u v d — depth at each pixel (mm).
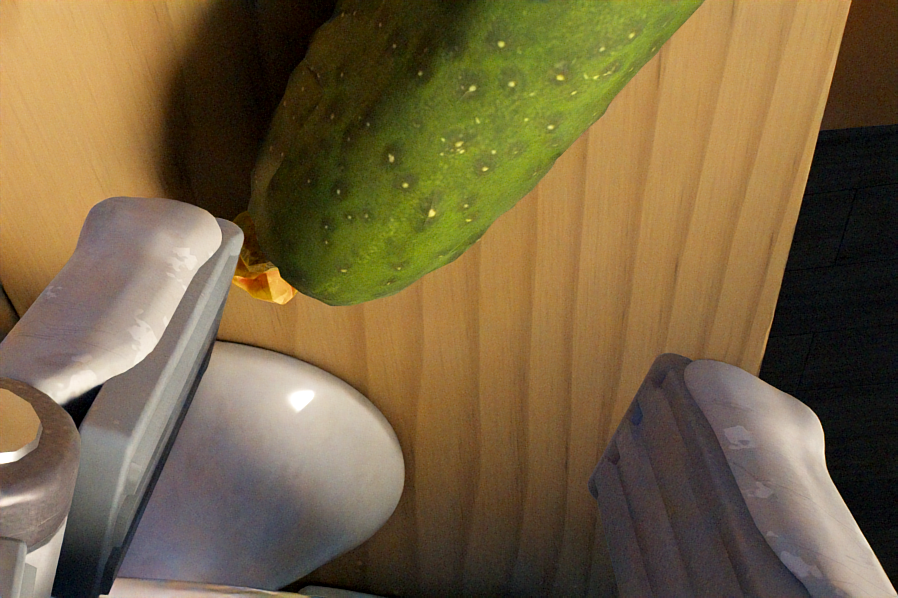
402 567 375
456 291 263
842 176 1163
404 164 175
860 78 400
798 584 67
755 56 206
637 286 257
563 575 371
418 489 335
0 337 290
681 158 226
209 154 235
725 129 220
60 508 60
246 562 293
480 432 309
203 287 83
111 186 244
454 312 269
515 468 322
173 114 227
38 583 63
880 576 70
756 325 265
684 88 213
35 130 233
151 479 79
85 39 214
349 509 310
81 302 76
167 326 76
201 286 83
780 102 214
